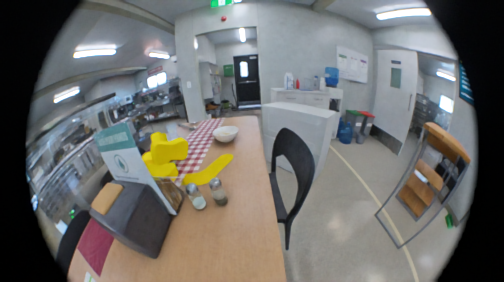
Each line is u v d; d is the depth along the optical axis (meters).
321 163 1.330
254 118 1.089
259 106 4.929
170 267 0.179
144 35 1.428
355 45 1.541
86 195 0.932
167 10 0.985
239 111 4.426
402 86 1.079
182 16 1.282
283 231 0.909
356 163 1.537
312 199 1.157
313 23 1.439
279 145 0.791
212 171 0.502
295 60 1.860
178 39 1.536
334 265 0.558
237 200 0.378
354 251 0.593
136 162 0.220
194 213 0.333
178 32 1.458
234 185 0.435
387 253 0.417
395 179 1.072
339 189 1.202
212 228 0.293
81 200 0.542
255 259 0.220
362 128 2.171
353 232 0.742
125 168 0.230
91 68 1.045
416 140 1.912
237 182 0.447
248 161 0.554
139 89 4.047
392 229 0.574
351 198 1.060
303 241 0.802
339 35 1.493
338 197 1.113
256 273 0.190
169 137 0.879
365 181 1.210
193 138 0.812
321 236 0.804
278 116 1.365
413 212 0.528
